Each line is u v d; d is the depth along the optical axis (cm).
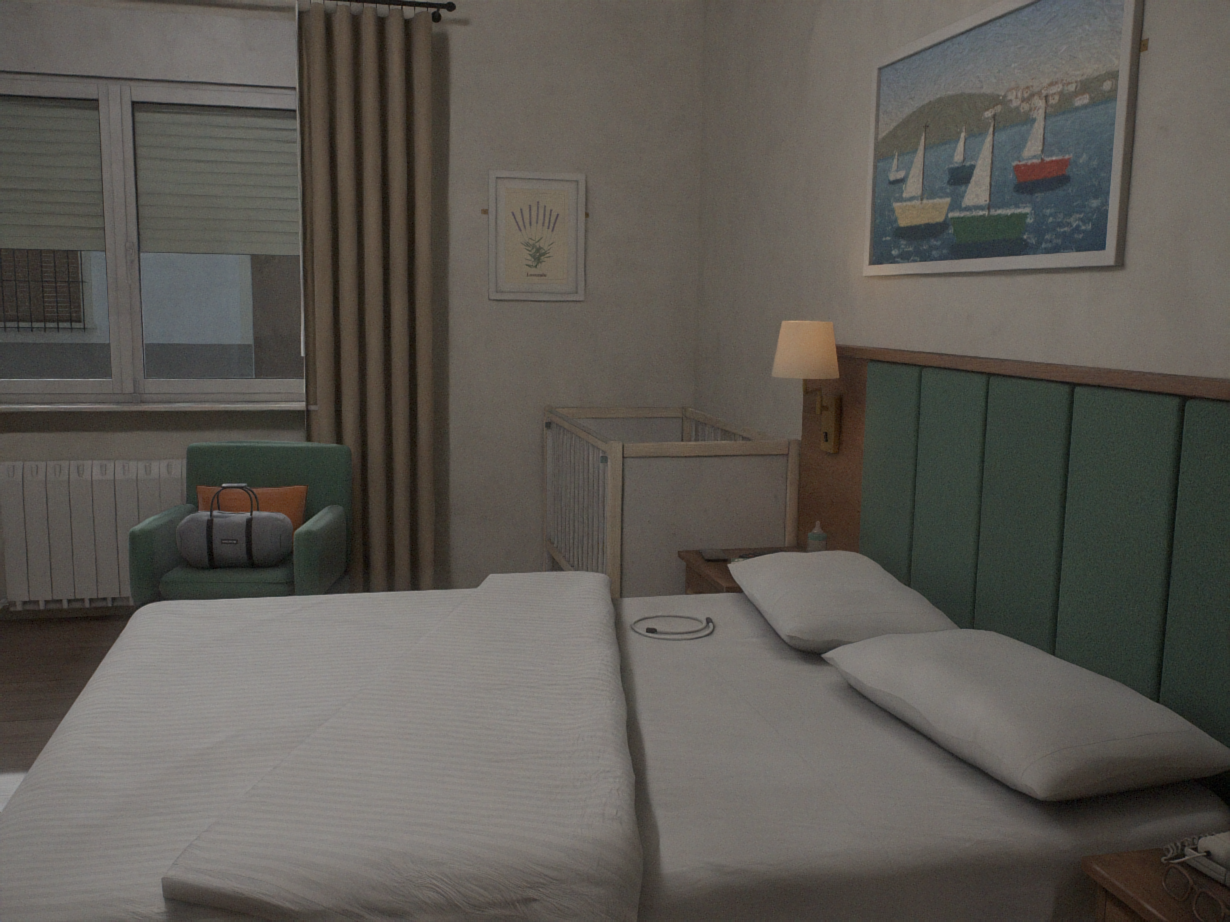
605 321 476.7
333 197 433.8
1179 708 197.3
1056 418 230.0
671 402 488.4
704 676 236.7
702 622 275.8
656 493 360.4
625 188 470.6
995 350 262.5
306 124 427.7
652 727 208.1
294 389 452.6
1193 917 147.1
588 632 240.8
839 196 343.5
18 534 424.0
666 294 481.1
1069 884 169.4
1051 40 238.4
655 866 157.6
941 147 282.9
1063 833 170.6
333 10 434.7
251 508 375.4
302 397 454.5
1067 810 177.0
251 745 188.4
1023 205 249.3
